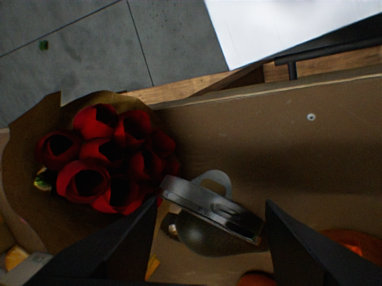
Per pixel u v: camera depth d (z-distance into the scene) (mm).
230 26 288
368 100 198
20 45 1707
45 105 227
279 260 122
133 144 232
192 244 261
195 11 1097
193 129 285
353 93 201
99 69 1485
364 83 195
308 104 219
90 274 78
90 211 333
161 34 1214
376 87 192
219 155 284
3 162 180
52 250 186
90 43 1432
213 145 282
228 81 626
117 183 249
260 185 277
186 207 133
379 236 242
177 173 277
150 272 413
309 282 91
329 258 87
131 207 237
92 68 1506
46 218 208
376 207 231
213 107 262
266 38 277
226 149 277
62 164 210
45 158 206
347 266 82
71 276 76
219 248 259
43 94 1825
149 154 259
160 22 1190
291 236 108
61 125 315
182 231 267
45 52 1628
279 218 123
